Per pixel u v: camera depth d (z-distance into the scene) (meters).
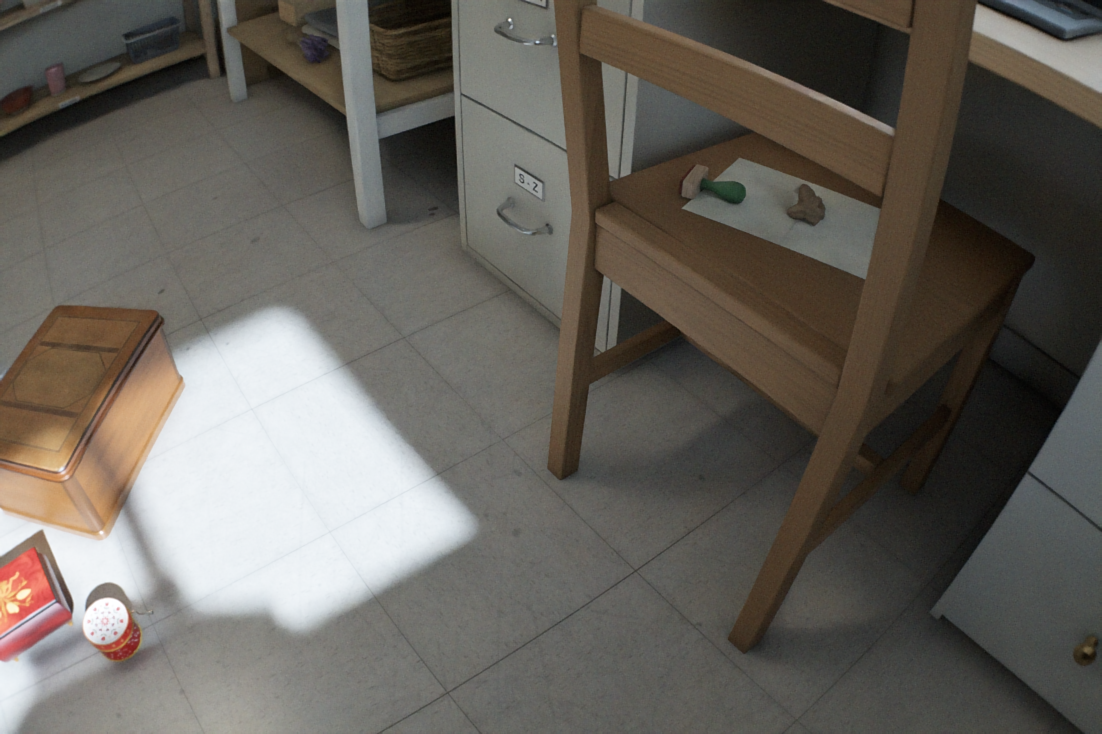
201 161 1.893
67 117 2.242
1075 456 0.668
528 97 1.166
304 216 1.666
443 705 0.856
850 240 0.824
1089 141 1.028
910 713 0.843
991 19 0.609
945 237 0.848
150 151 1.961
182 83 2.386
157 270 1.505
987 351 0.923
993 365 1.363
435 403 1.242
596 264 0.897
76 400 0.976
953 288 0.767
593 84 0.743
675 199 0.869
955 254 0.820
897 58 1.275
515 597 0.980
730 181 0.858
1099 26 0.676
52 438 0.916
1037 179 1.147
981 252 0.829
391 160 1.871
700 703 0.869
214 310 1.405
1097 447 0.641
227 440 1.157
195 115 2.145
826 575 1.013
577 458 1.126
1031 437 1.217
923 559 1.029
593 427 1.216
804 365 0.697
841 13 1.158
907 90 0.444
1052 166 1.110
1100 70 0.544
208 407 1.209
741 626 0.905
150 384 1.126
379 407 1.230
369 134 1.485
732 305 0.737
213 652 0.875
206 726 0.793
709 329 0.785
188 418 1.187
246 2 2.172
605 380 1.297
